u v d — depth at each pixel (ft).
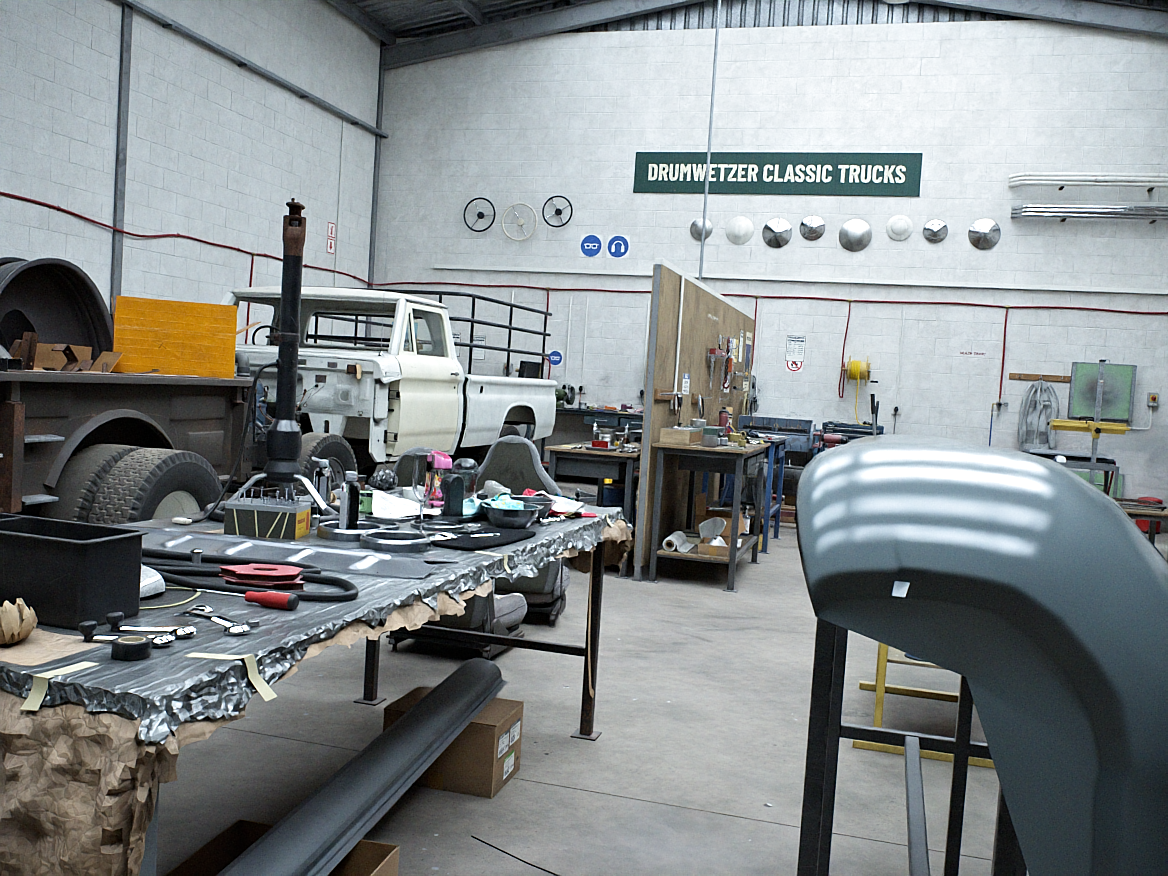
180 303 18.797
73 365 16.153
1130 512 23.780
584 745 11.871
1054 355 39.030
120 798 4.342
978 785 11.393
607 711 13.159
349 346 31.242
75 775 4.435
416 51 45.208
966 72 39.517
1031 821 3.857
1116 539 3.994
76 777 4.438
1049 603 3.790
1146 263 38.077
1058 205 38.210
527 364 36.205
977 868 9.334
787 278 41.436
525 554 8.917
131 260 31.806
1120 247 38.297
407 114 45.805
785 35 41.289
